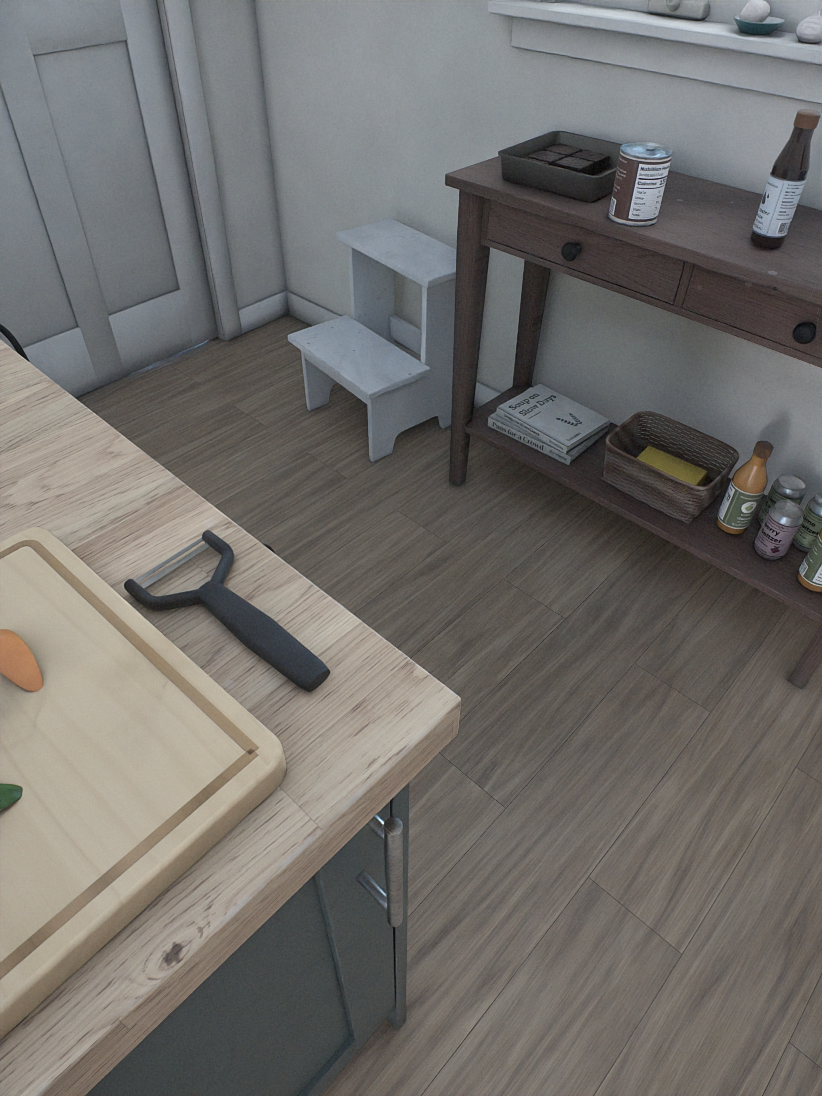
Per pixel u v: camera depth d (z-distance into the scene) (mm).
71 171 1932
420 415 2061
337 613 455
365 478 1990
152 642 410
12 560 456
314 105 2077
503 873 1222
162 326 2367
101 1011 296
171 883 331
